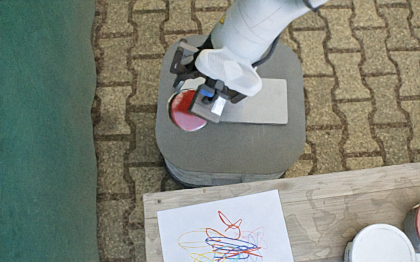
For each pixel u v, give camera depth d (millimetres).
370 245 667
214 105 513
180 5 1644
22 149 807
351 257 660
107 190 1387
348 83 1535
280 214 756
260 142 1139
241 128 1153
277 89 1184
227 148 1132
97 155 1431
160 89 1190
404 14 1647
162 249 732
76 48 1245
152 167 1417
